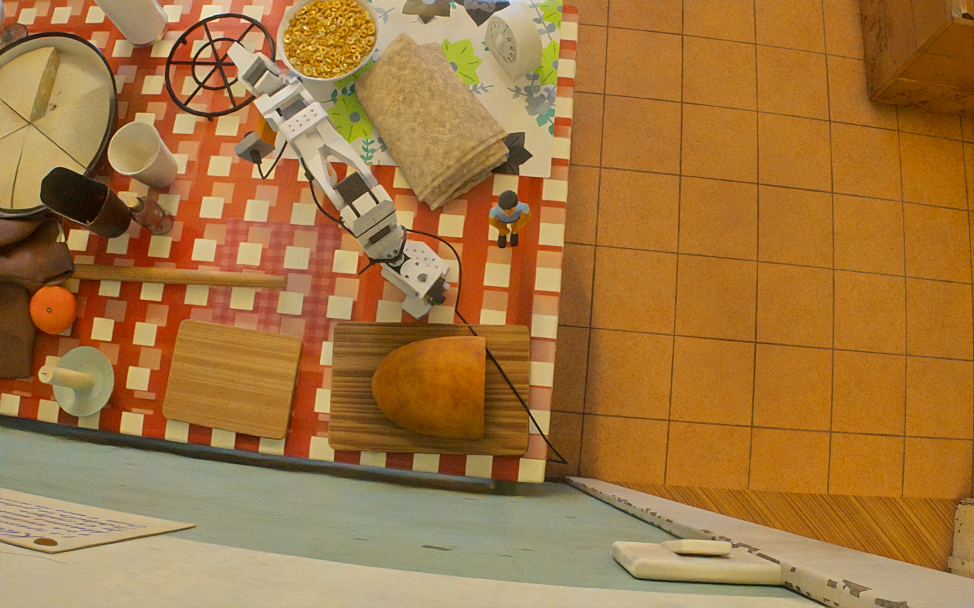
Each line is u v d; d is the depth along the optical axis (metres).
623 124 1.880
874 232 1.817
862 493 1.695
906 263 1.800
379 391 0.941
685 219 1.830
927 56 1.600
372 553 0.370
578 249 1.820
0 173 1.036
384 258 0.972
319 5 1.055
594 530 0.603
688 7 1.944
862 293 1.788
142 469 0.695
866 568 0.328
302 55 1.036
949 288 1.786
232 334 1.008
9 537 0.256
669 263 1.810
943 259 1.801
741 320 1.781
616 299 1.796
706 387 1.752
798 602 0.312
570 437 1.736
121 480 0.558
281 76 0.892
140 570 0.251
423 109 1.018
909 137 1.866
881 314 1.777
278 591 0.253
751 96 1.891
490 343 0.996
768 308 1.785
